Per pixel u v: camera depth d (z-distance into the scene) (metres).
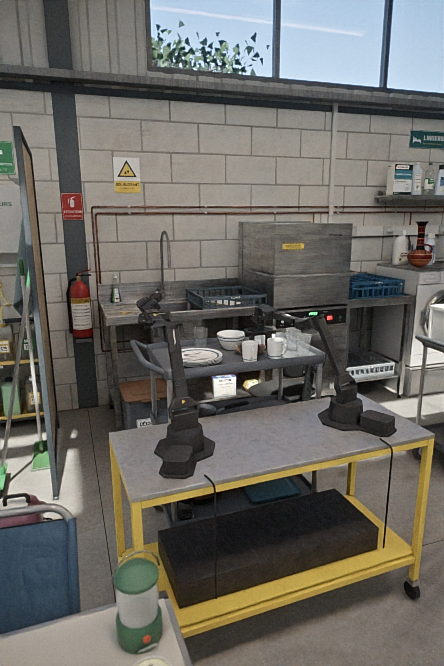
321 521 1.926
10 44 3.220
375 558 1.859
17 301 2.947
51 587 1.203
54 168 3.438
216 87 3.550
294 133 3.950
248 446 1.676
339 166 4.148
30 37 3.251
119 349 3.798
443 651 1.704
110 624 0.990
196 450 1.612
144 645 0.917
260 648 1.721
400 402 3.995
